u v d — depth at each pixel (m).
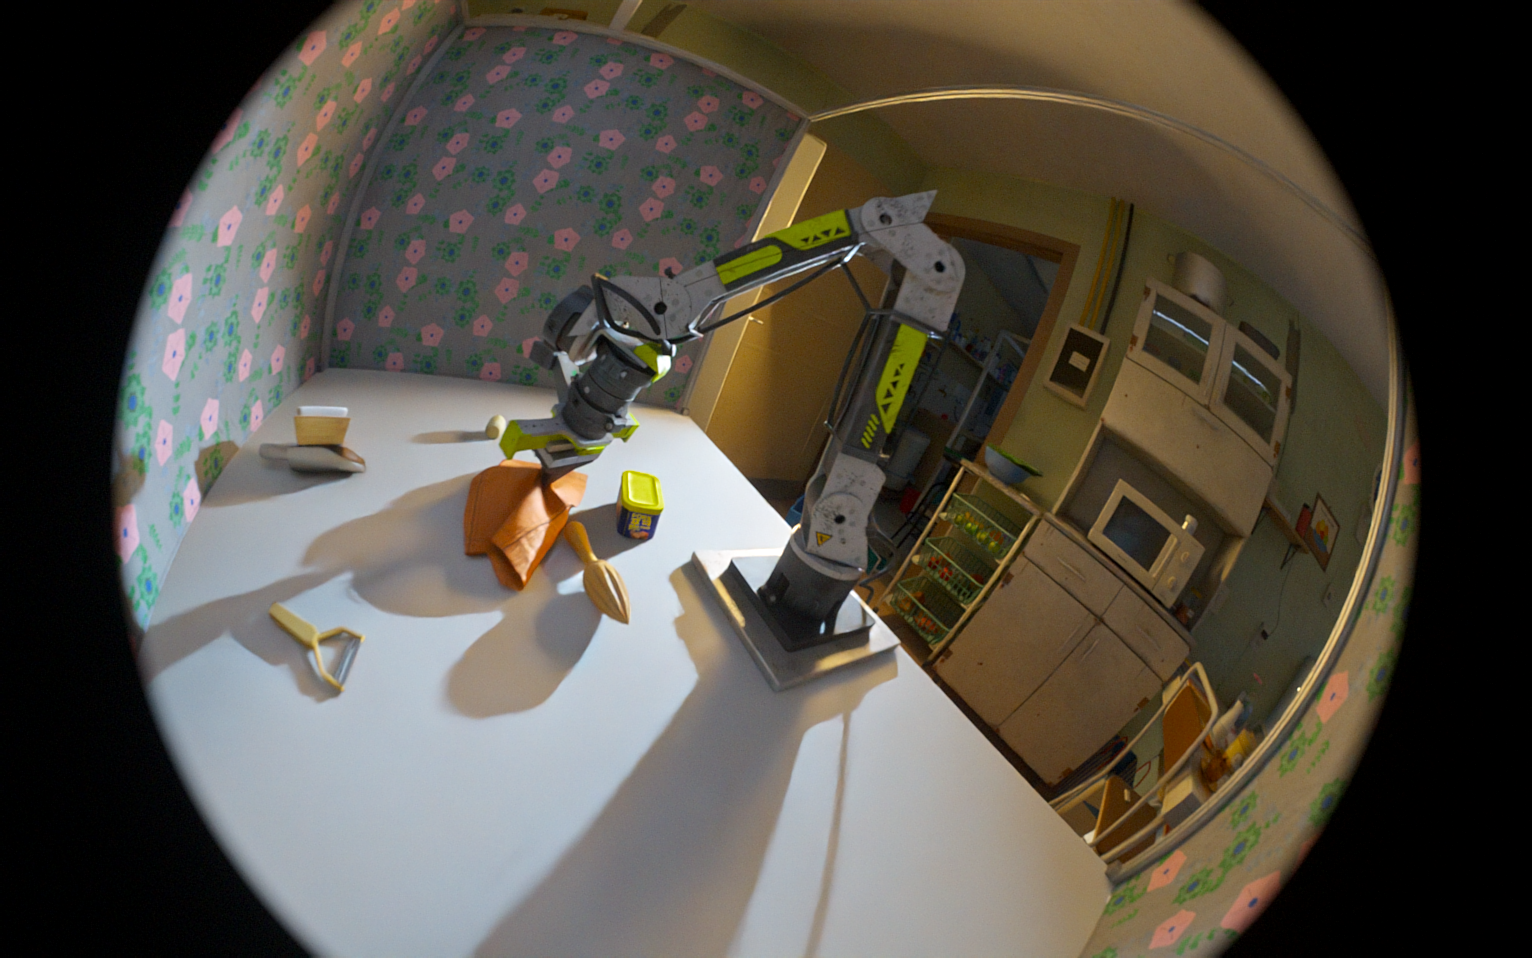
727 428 2.071
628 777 0.220
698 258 0.819
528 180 0.520
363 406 0.419
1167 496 1.009
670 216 0.727
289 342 0.250
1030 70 0.524
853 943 0.126
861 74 1.100
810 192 1.519
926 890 0.174
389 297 0.476
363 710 0.136
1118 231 1.005
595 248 0.691
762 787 0.250
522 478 0.402
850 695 0.376
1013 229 1.500
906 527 3.126
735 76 0.537
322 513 0.232
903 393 0.340
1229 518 0.609
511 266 0.615
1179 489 0.933
